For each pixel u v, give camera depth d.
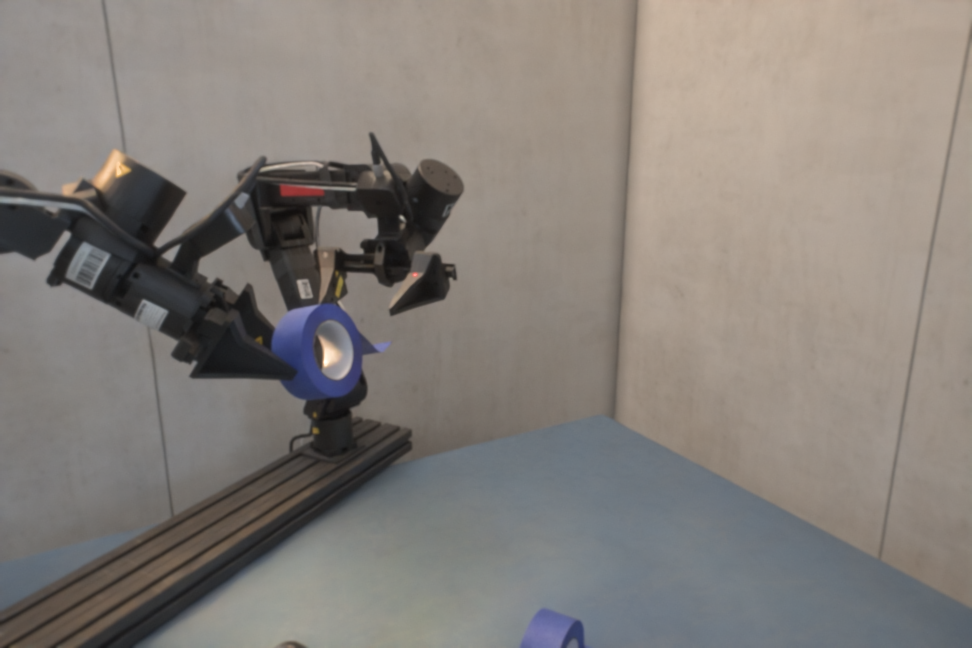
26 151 0.920
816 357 1.089
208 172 1.033
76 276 0.535
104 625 0.681
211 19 0.990
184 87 0.993
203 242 0.547
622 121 1.391
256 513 0.883
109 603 0.713
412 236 0.795
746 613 0.760
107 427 1.044
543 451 1.156
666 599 0.782
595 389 1.520
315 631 0.729
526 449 1.163
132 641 0.709
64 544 1.053
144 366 1.050
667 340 1.384
